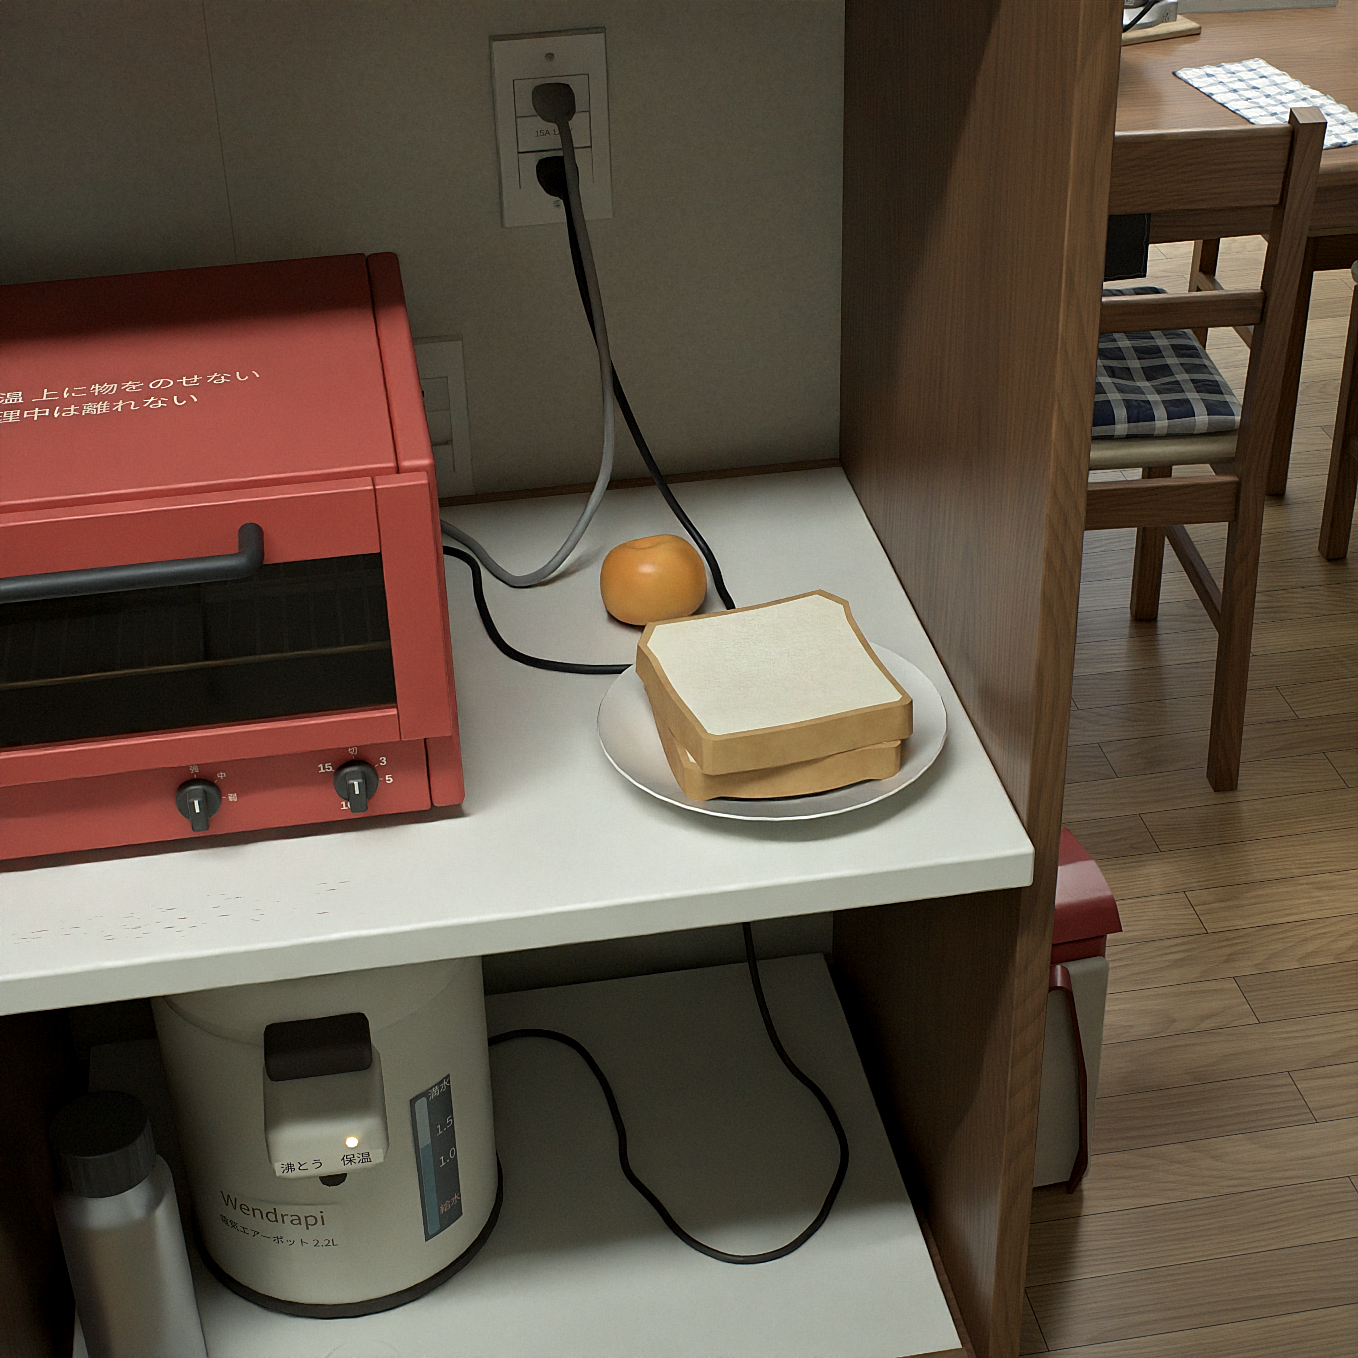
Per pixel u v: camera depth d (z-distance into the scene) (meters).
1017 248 1.115
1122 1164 2.261
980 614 1.257
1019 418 1.144
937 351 1.285
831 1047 1.670
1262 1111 2.317
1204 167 2.351
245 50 1.374
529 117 1.418
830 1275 1.487
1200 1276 2.137
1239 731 2.740
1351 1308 2.100
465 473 1.537
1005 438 1.172
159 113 1.385
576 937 1.178
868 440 1.479
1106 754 2.850
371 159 1.422
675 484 1.546
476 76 1.406
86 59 1.361
